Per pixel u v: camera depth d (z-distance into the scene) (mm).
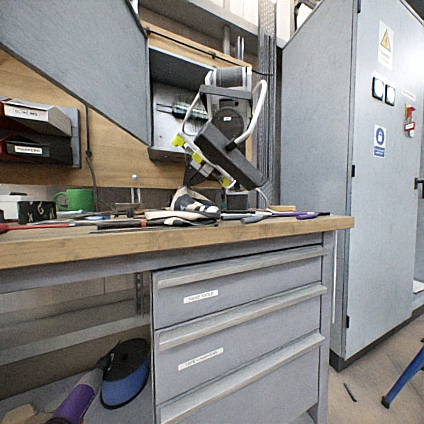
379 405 724
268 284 420
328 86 879
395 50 896
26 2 253
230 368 383
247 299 395
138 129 563
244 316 362
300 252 441
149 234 263
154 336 311
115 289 1007
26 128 594
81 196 593
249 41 1218
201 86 267
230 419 389
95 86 383
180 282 300
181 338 306
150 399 606
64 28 311
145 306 962
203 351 353
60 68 304
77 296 932
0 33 225
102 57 404
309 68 986
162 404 323
